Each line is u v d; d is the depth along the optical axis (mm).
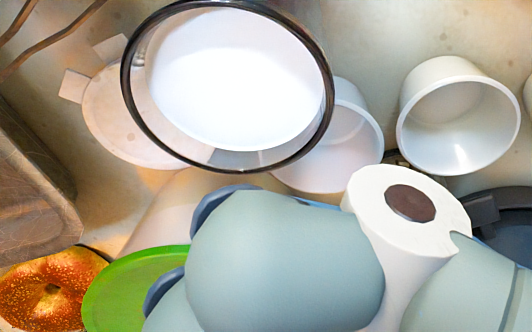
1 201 323
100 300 250
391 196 72
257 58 158
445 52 276
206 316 55
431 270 63
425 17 262
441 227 69
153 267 237
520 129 312
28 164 259
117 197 331
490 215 300
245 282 54
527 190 337
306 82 164
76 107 286
